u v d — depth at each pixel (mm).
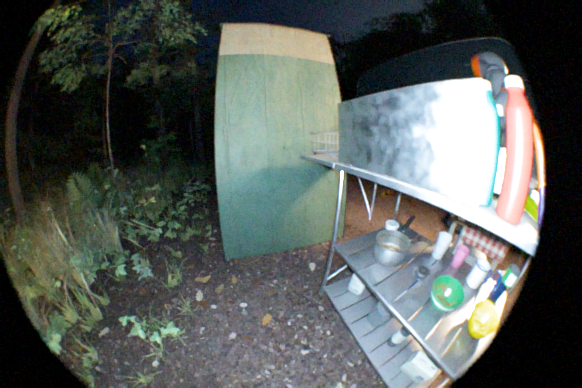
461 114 118
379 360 204
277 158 1078
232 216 1065
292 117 1044
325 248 1196
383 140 341
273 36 884
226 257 1101
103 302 401
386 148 335
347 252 561
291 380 265
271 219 1145
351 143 478
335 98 1059
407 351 172
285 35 897
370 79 2369
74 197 890
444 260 313
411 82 1508
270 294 797
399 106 267
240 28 825
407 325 178
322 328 527
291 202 1162
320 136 1106
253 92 952
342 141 526
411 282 312
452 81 113
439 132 178
